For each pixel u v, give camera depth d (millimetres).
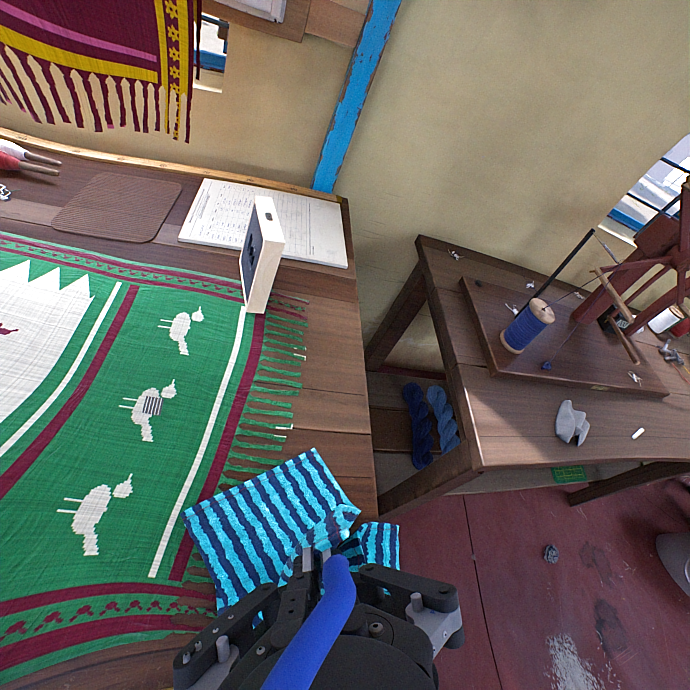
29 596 238
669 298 838
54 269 430
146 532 289
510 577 1110
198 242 553
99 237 494
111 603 248
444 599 127
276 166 776
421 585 141
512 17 541
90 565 258
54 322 384
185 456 350
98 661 230
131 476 316
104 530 276
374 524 358
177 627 252
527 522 1280
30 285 402
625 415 745
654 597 1234
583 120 685
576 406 701
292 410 430
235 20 502
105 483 301
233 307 498
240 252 574
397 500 846
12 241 434
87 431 324
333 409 449
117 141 675
